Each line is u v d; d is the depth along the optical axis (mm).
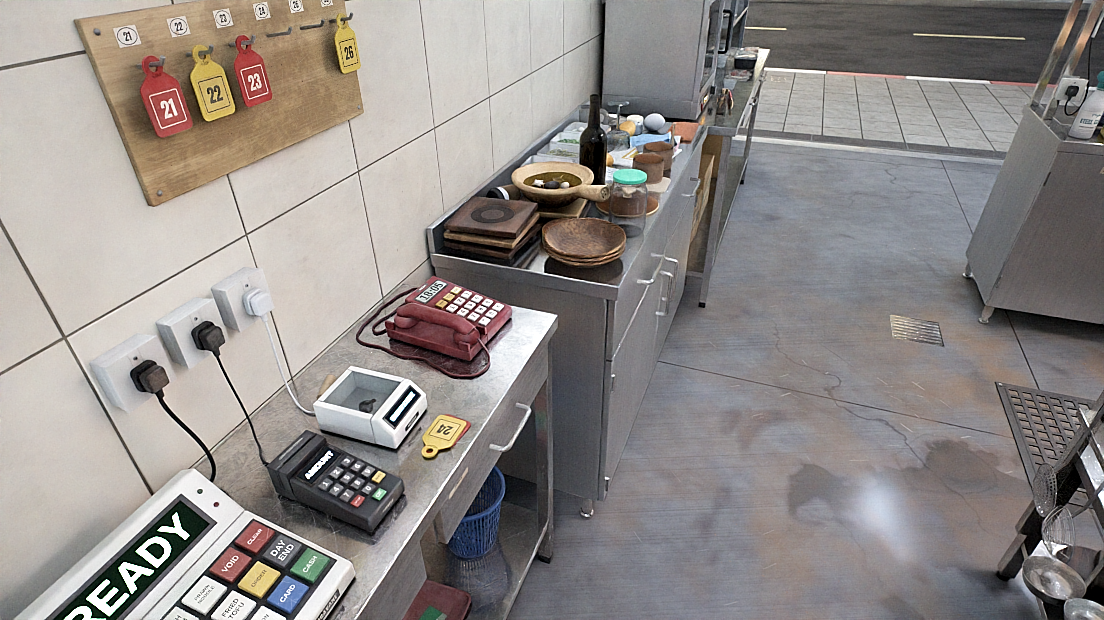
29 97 673
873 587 1703
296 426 1050
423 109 1402
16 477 735
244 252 994
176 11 798
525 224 1541
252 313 973
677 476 2046
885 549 1802
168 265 871
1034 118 2533
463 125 1591
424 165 1451
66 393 772
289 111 1011
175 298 891
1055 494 1393
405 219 1419
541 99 2053
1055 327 2720
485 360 1195
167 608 710
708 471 2062
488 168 1778
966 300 2916
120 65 745
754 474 2048
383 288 1389
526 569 1567
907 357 2559
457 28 1472
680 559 1786
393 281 1422
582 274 1430
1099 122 2404
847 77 6683
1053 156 2310
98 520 845
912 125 5212
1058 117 2469
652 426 2245
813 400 2348
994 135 4954
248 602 724
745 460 2100
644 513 1924
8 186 671
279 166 1029
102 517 850
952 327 2734
